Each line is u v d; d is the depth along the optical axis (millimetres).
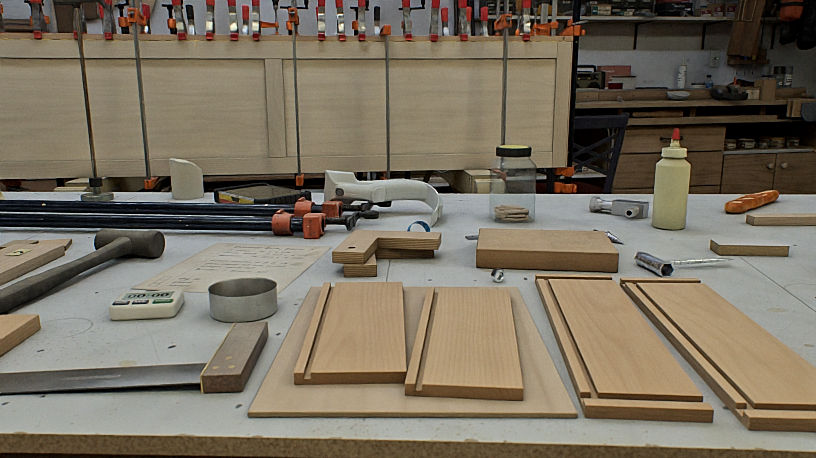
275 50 2282
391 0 4201
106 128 2274
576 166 3306
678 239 1245
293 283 990
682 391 619
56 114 2245
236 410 614
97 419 600
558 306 863
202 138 2319
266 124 2336
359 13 2299
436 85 2381
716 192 4200
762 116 4081
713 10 4428
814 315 851
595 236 1133
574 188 2524
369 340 725
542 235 1142
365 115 2372
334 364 665
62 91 2233
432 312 829
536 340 757
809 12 4011
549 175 3285
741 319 801
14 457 611
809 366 672
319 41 2293
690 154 4111
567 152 2487
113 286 982
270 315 852
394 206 1577
